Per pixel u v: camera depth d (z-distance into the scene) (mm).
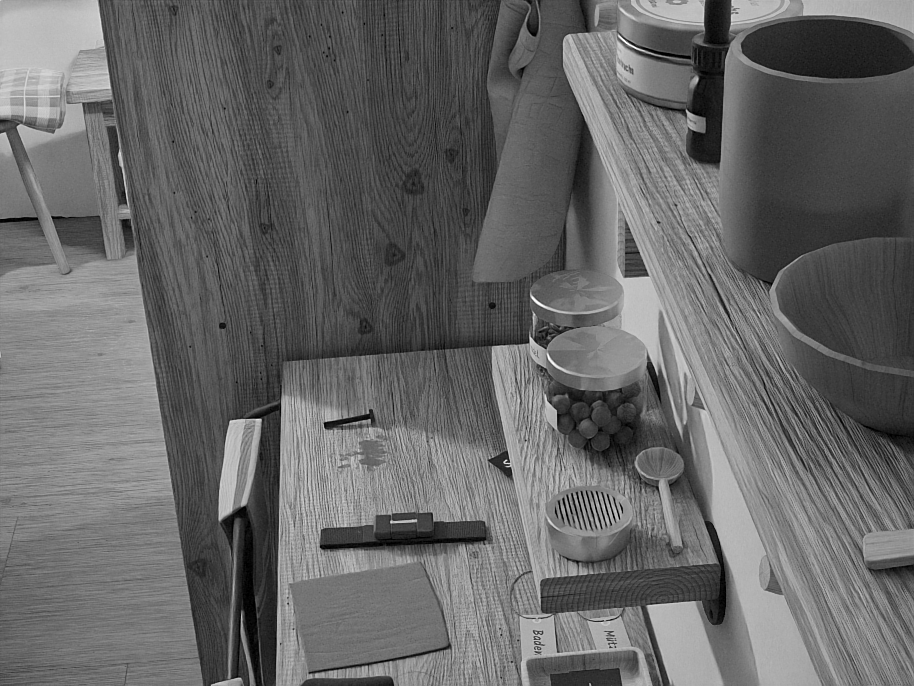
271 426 2192
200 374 2142
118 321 3762
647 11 828
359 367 2083
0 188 4221
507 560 1716
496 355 1524
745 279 663
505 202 1759
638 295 1566
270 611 2025
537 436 1399
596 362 1340
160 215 2023
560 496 1272
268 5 1900
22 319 3789
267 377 2153
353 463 1889
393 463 1886
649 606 1639
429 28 1931
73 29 4025
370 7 1912
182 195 2012
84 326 3747
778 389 587
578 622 1622
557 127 1755
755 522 546
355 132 1989
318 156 2001
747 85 623
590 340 1372
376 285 2099
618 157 781
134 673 2680
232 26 1909
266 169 2004
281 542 1759
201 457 2208
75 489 3162
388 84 1962
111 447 3290
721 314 638
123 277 3959
